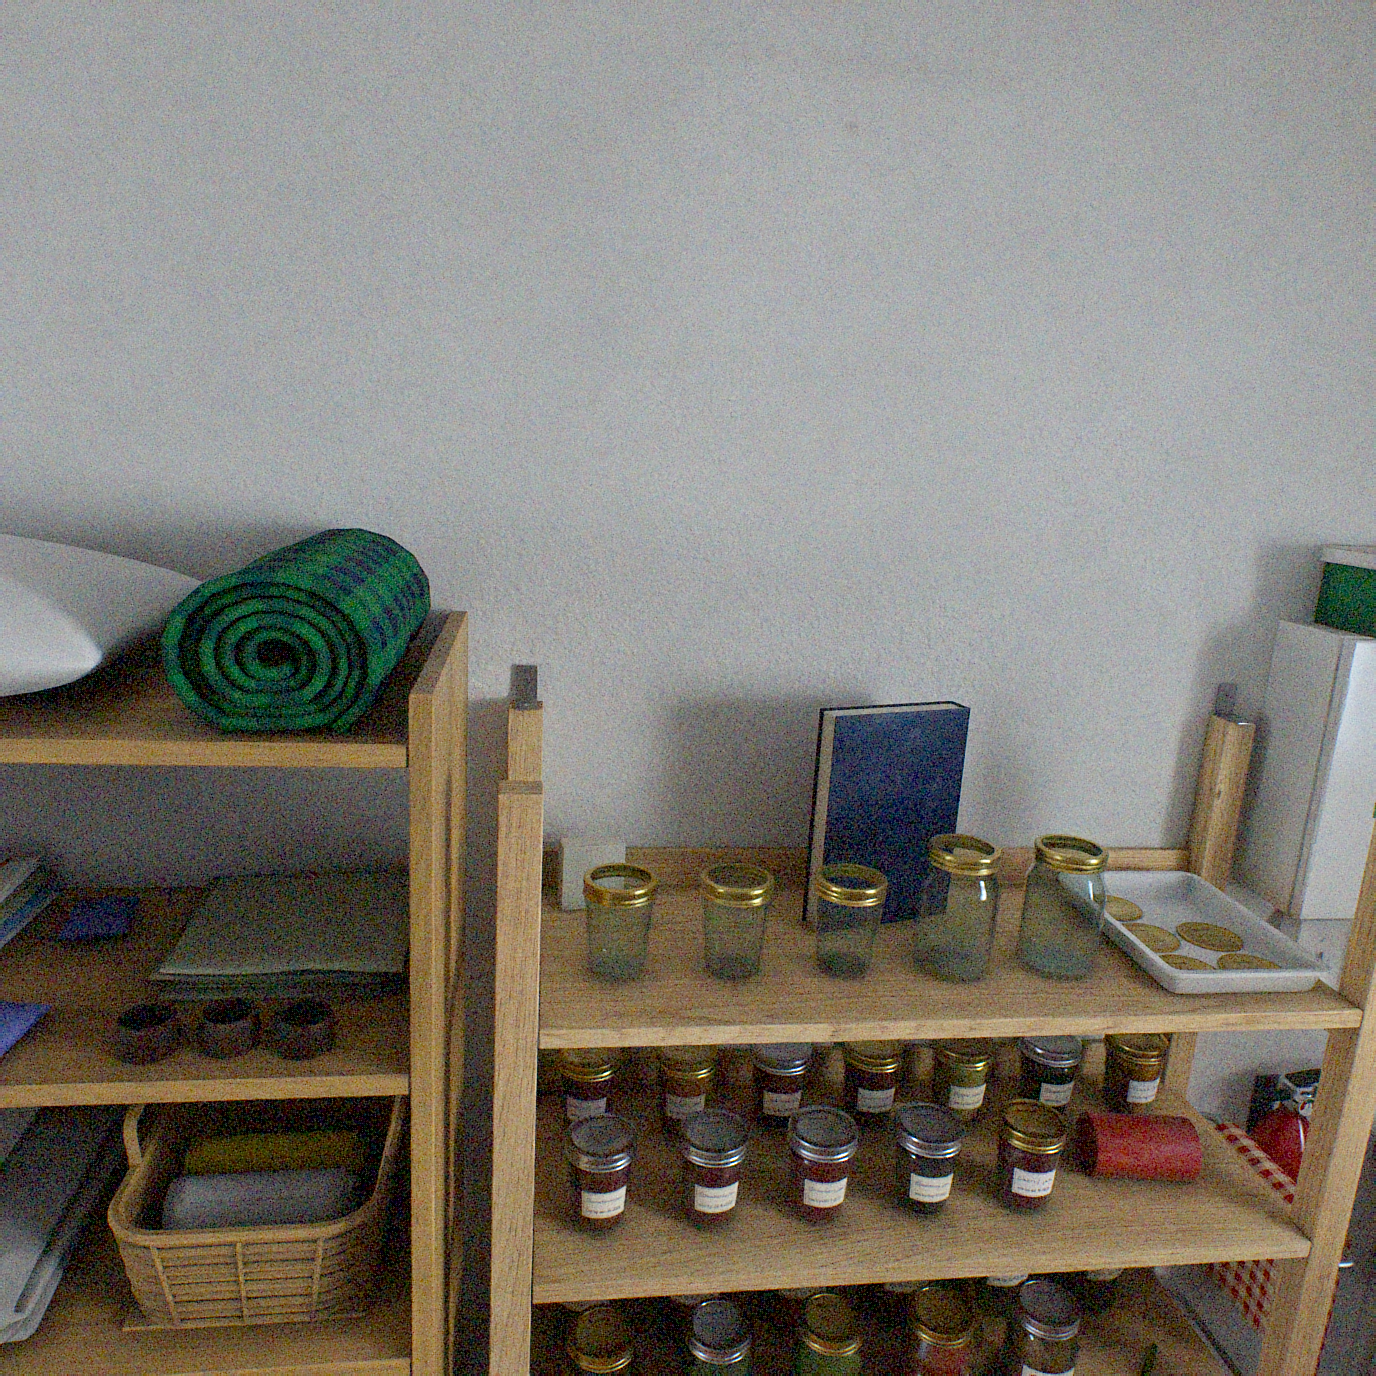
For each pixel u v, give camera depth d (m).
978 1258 1.068
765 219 1.108
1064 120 1.126
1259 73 1.141
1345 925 1.375
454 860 1.030
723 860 1.256
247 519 1.109
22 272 1.028
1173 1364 1.283
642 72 1.060
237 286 1.056
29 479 1.072
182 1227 0.973
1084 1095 1.351
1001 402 1.188
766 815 1.267
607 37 1.048
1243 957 1.143
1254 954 1.155
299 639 0.791
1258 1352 1.577
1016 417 1.194
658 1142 1.215
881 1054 1.243
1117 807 1.329
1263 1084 1.457
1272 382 1.225
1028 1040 1.284
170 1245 0.908
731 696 1.226
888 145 1.108
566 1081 1.199
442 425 1.113
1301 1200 1.135
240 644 0.804
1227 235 1.178
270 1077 0.850
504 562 1.155
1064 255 1.159
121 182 1.021
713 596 1.195
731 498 1.172
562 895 1.167
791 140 1.094
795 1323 1.311
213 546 1.111
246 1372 0.908
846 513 1.194
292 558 0.852
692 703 1.222
